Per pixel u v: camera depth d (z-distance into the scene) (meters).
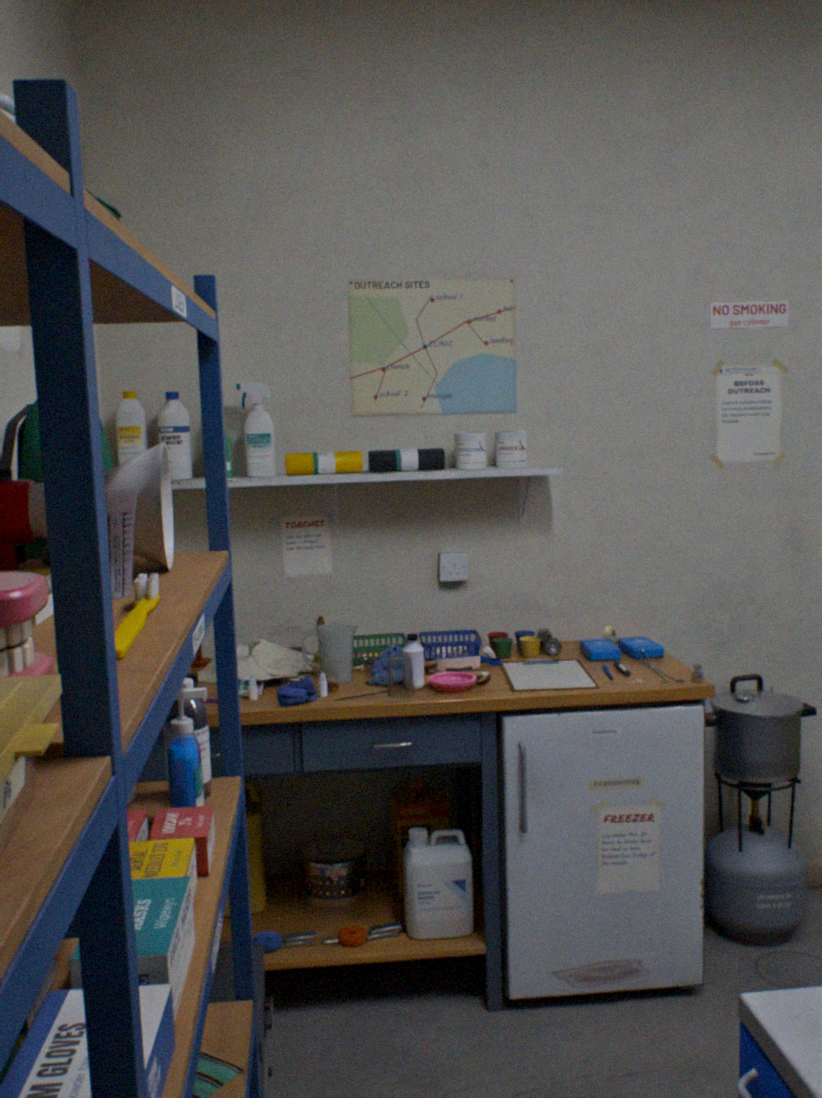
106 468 2.029
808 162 3.276
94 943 0.797
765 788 3.136
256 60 3.100
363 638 3.287
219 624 1.881
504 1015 2.899
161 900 1.251
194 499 3.247
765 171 3.268
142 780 2.741
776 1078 1.779
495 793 2.836
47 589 0.956
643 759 2.839
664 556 3.397
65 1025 1.032
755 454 3.379
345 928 2.980
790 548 3.430
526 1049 2.744
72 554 0.759
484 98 3.169
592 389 3.309
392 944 2.931
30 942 0.546
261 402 3.112
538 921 2.872
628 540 3.380
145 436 3.100
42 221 0.636
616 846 2.863
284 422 3.240
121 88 3.078
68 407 0.746
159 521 1.568
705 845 3.537
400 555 3.324
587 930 2.888
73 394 0.745
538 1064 2.681
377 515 3.301
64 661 0.768
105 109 3.082
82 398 0.746
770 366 3.347
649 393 3.326
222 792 1.839
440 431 3.285
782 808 3.543
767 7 3.206
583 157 3.216
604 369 3.304
